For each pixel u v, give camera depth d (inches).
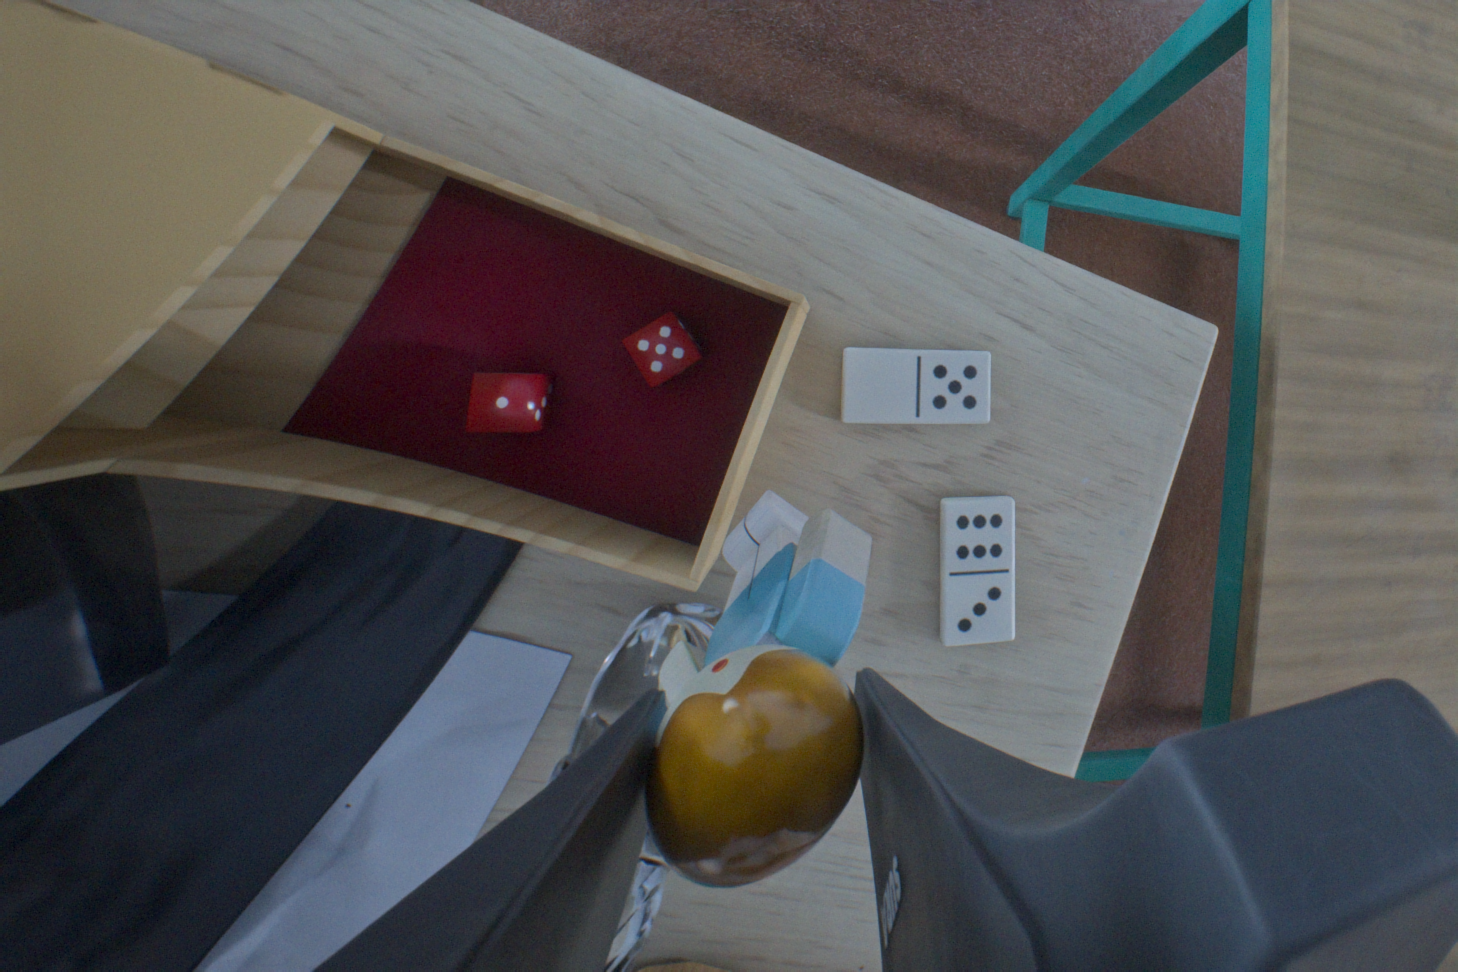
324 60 7.60
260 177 5.56
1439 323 14.58
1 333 4.72
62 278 4.81
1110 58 44.79
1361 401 13.58
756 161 9.10
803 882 7.65
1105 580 9.57
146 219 5.02
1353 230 14.24
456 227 7.62
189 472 5.71
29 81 4.30
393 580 6.88
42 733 6.23
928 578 8.83
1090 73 44.14
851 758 3.85
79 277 4.87
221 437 6.36
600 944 3.25
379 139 6.51
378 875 6.59
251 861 6.22
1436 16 16.30
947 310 9.58
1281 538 12.50
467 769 6.87
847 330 9.10
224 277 6.41
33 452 5.51
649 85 8.80
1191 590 40.16
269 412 6.83
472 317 7.52
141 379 6.16
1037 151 42.06
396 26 7.89
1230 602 13.02
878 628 8.51
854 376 8.75
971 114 41.17
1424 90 15.67
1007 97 42.07
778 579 5.11
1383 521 13.27
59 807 6.06
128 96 4.66
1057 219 41.69
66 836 6.05
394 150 6.60
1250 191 15.18
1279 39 14.84
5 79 4.23
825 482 8.66
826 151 38.10
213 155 5.19
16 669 5.20
